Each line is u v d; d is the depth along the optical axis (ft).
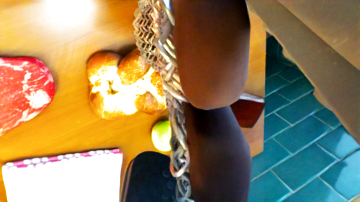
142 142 1.828
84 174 1.696
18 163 1.433
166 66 0.207
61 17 1.165
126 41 1.370
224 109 0.207
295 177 2.390
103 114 1.351
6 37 1.105
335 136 2.650
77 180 1.696
